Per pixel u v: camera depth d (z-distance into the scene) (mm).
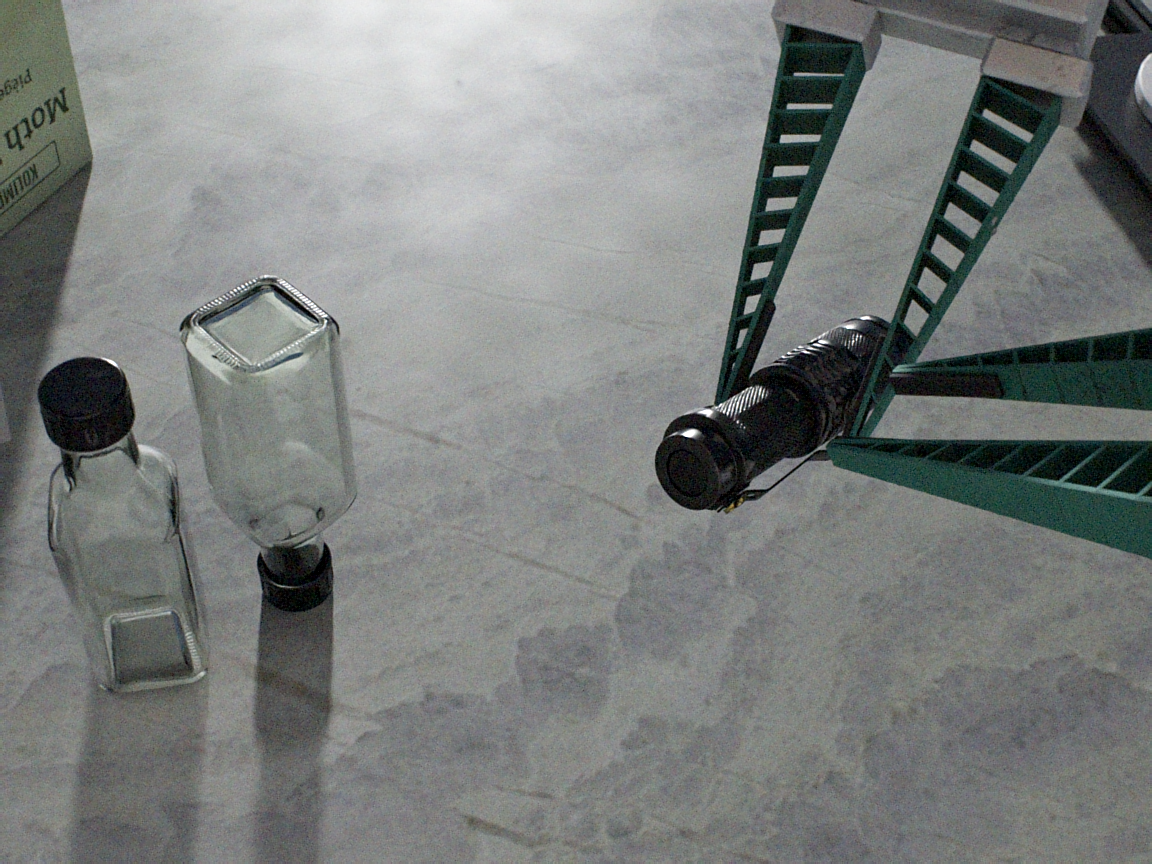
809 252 783
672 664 602
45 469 659
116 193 795
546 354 722
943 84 900
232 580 621
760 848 547
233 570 625
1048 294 769
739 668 602
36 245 763
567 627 612
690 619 617
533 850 543
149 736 568
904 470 348
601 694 590
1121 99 851
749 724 584
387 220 787
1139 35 902
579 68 893
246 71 879
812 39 418
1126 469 300
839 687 597
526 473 669
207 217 784
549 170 822
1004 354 365
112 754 562
